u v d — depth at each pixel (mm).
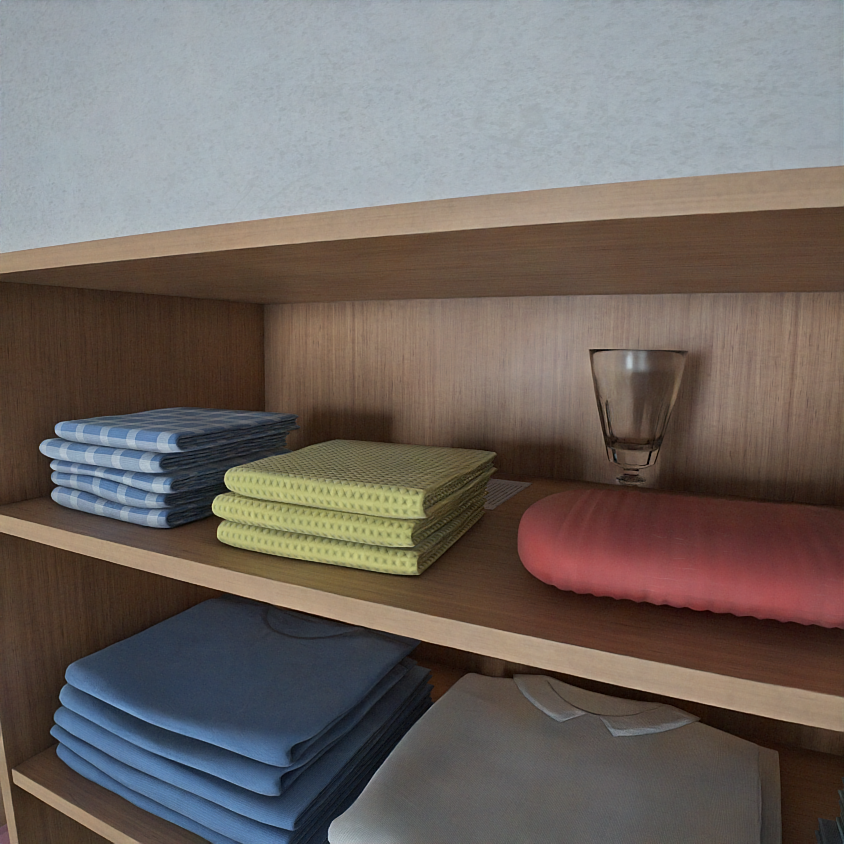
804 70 567
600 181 663
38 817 594
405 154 761
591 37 650
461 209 302
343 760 522
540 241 333
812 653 293
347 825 425
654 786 475
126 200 988
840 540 320
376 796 453
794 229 281
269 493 429
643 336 644
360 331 795
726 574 300
